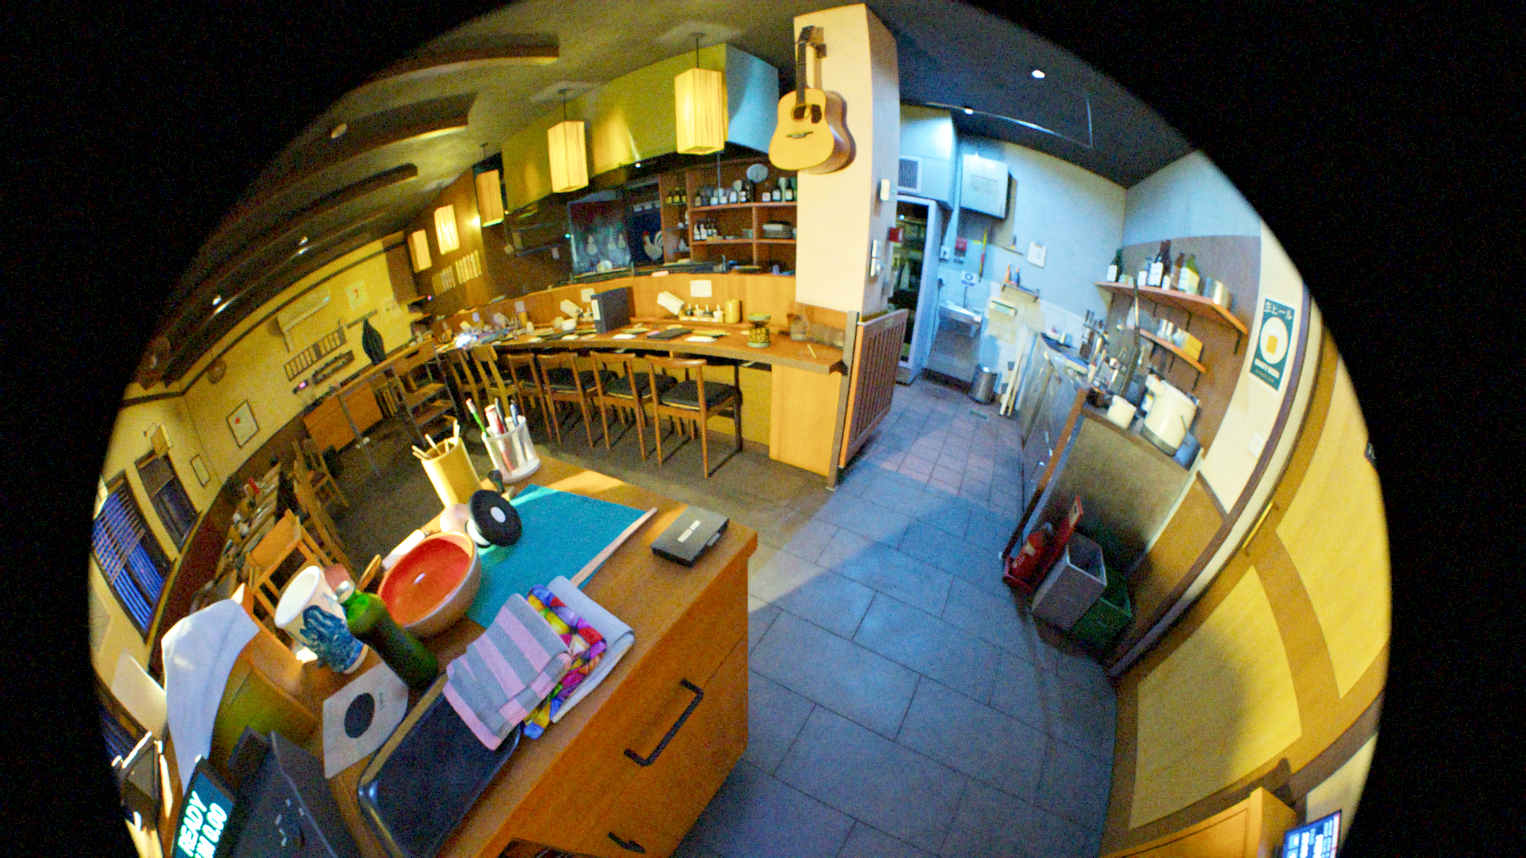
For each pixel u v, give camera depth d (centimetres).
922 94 81.8
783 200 258.7
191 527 93.7
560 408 290.9
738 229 317.3
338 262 188.7
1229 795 37.4
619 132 122.0
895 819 106.8
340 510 240.8
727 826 108.2
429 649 40.6
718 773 98.4
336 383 296.6
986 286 245.0
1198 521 81.4
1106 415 107.0
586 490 59.5
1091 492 129.0
